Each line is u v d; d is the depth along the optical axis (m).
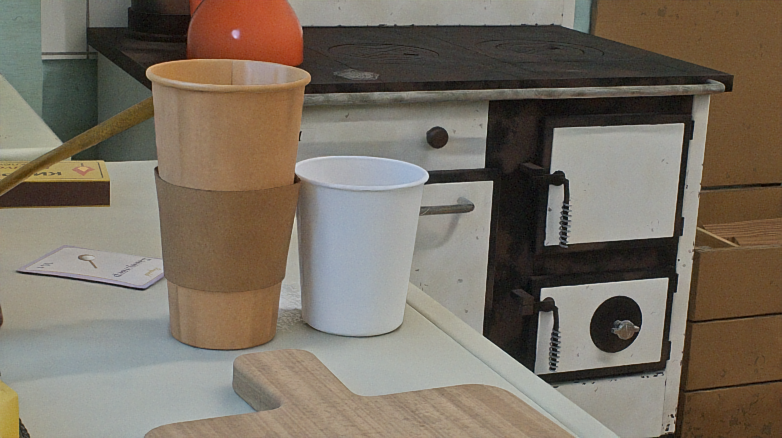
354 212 0.818
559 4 2.874
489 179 2.263
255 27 2.179
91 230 1.036
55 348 0.805
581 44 2.649
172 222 0.798
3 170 1.107
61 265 0.942
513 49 2.549
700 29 3.059
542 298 2.359
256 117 0.773
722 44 3.089
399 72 2.243
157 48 2.357
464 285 2.292
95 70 2.616
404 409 0.698
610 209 2.366
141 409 0.728
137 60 2.231
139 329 0.841
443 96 2.133
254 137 0.776
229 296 0.803
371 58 2.369
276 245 0.808
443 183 2.232
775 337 2.797
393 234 0.830
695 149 2.430
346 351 0.823
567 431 0.727
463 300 2.298
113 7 2.588
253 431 0.664
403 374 0.792
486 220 2.277
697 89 2.302
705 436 2.793
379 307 0.842
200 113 0.769
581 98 2.320
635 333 2.444
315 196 0.824
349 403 0.702
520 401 0.715
